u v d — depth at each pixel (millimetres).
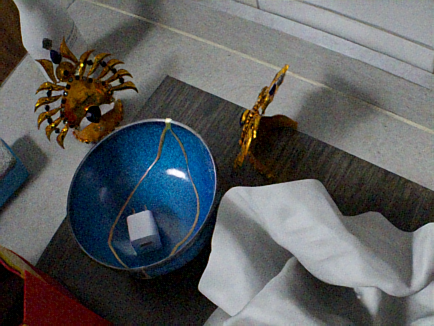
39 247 506
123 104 577
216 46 609
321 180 539
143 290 491
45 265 498
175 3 568
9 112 575
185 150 511
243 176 540
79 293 488
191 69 596
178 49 608
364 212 526
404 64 511
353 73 539
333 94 582
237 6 542
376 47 519
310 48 535
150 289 492
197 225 505
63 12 507
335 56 528
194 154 509
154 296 489
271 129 562
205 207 510
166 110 572
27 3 456
